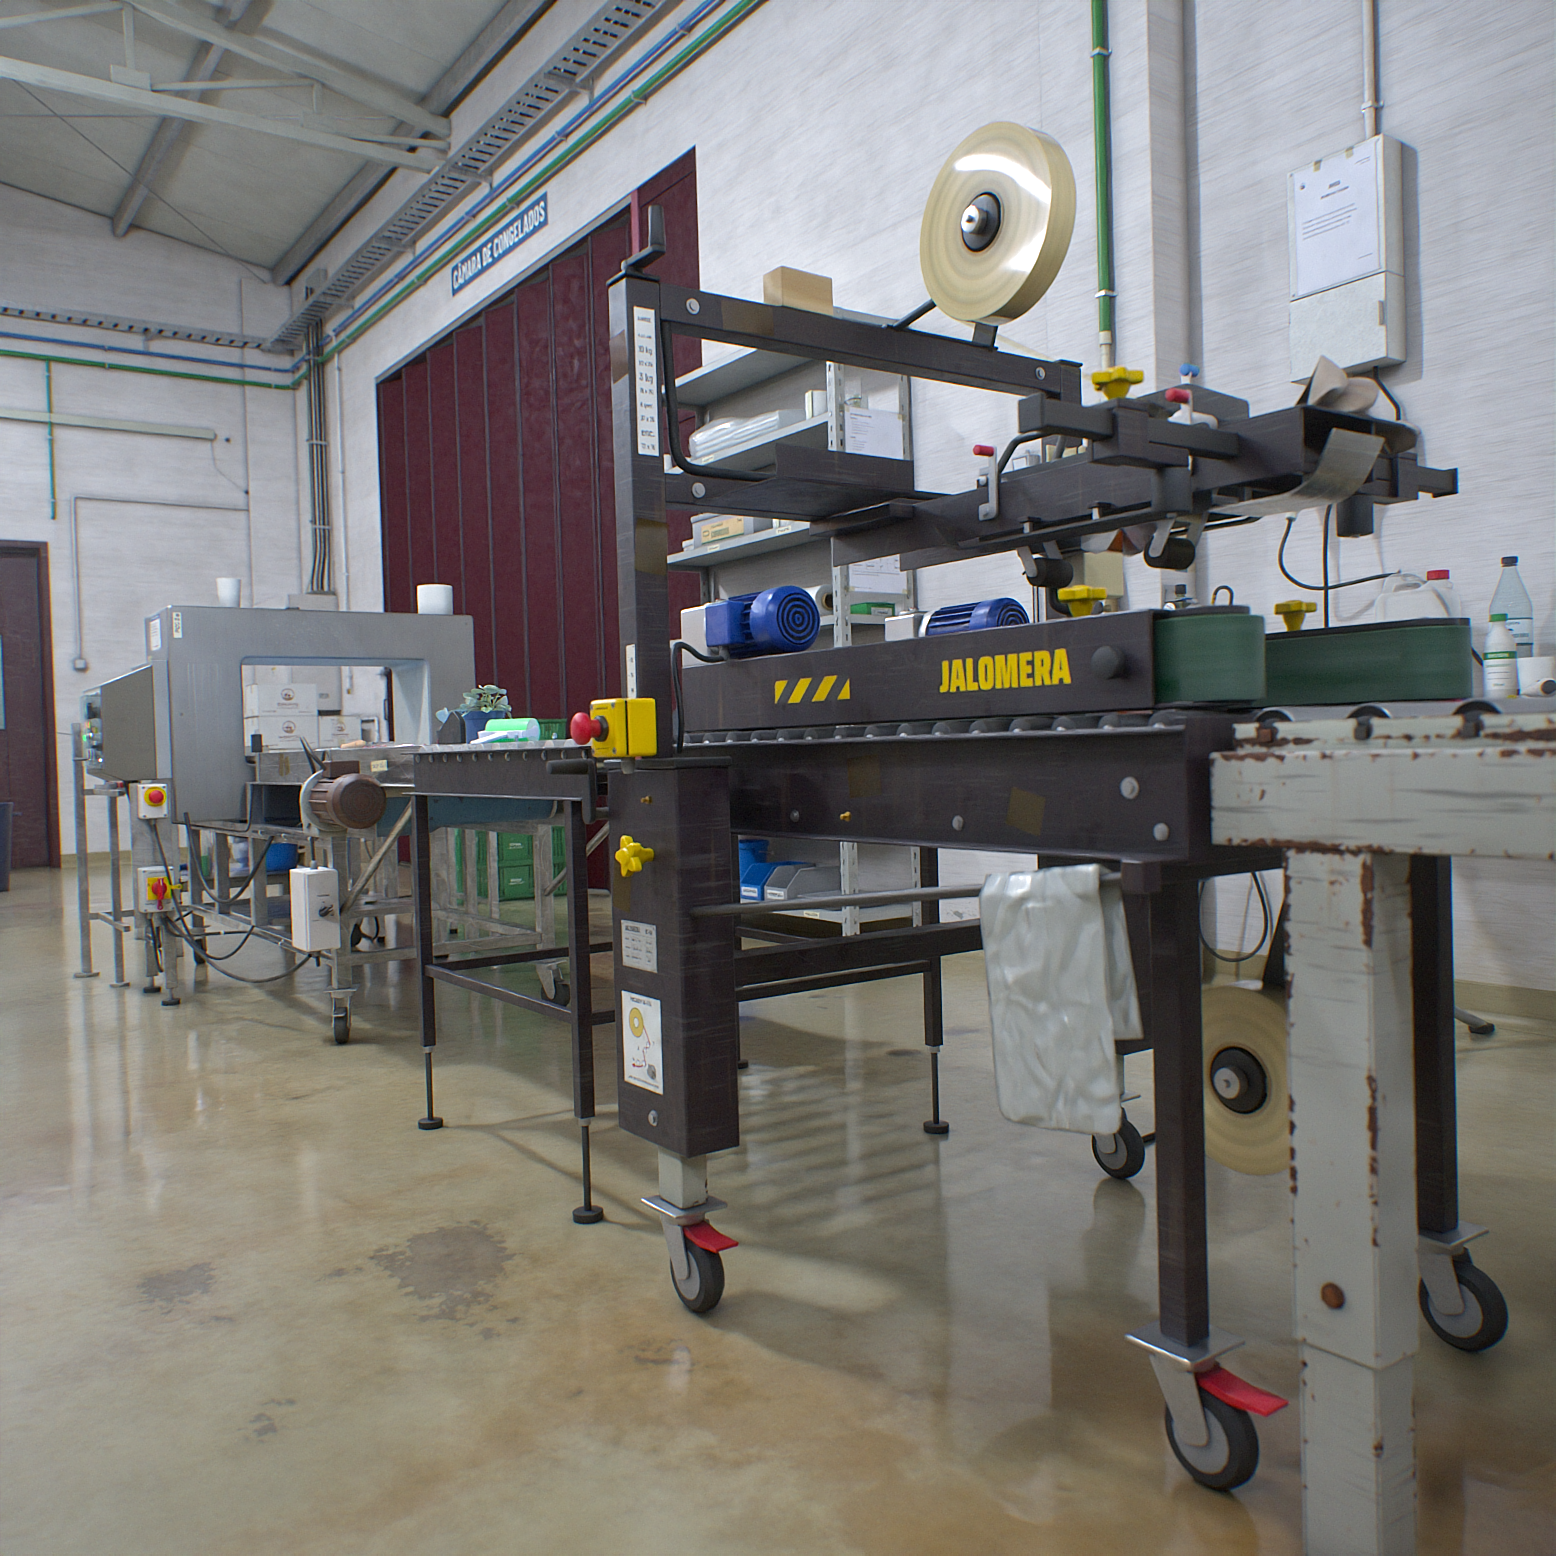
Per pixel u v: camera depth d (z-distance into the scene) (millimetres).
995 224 1755
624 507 1764
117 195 9529
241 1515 1290
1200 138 3836
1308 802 1124
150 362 10055
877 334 1982
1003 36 4243
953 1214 2052
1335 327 3422
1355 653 1545
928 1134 2474
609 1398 1501
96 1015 3901
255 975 4544
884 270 4753
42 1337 1706
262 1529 1265
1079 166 4000
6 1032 3688
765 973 1835
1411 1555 1126
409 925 5770
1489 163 3181
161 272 10099
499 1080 2980
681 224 5887
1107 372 1312
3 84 8181
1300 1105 1143
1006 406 4292
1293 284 3519
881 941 1953
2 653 9636
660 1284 1817
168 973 4029
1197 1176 1299
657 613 1765
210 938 5536
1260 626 1276
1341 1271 1117
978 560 4421
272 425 10527
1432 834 1038
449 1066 3129
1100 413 1293
